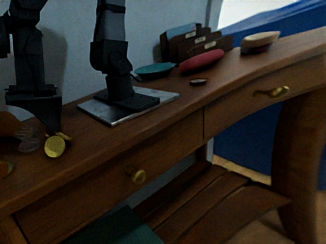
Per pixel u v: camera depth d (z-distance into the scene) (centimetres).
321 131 68.6
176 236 70.9
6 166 29.0
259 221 93.3
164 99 41.3
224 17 151.2
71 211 32.6
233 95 48.5
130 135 33.0
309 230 83.7
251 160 113.6
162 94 44.4
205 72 54.9
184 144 43.3
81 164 29.3
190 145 44.6
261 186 83.9
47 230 31.3
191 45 68.2
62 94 62.4
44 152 35.0
